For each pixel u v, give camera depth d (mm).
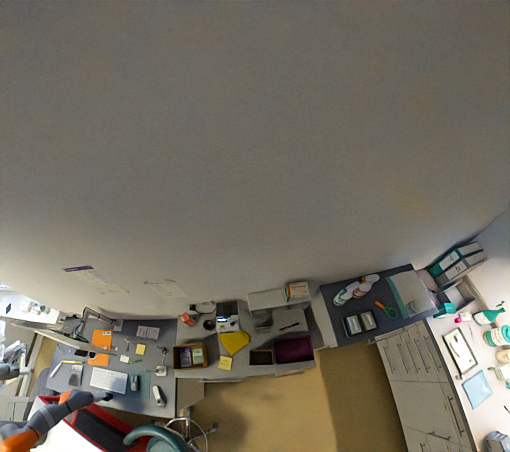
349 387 1265
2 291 1502
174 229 512
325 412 1174
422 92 229
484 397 410
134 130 289
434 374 699
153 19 160
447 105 236
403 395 930
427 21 133
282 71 233
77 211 419
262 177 399
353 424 1043
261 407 1308
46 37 135
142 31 170
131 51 188
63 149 284
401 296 799
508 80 147
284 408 1270
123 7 139
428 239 699
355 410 1118
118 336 1236
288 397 1329
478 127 256
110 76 209
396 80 223
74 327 1310
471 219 596
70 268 653
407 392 897
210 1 151
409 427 779
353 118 291
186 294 904
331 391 1283
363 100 261
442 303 830
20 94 181
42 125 236
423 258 888
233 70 231
